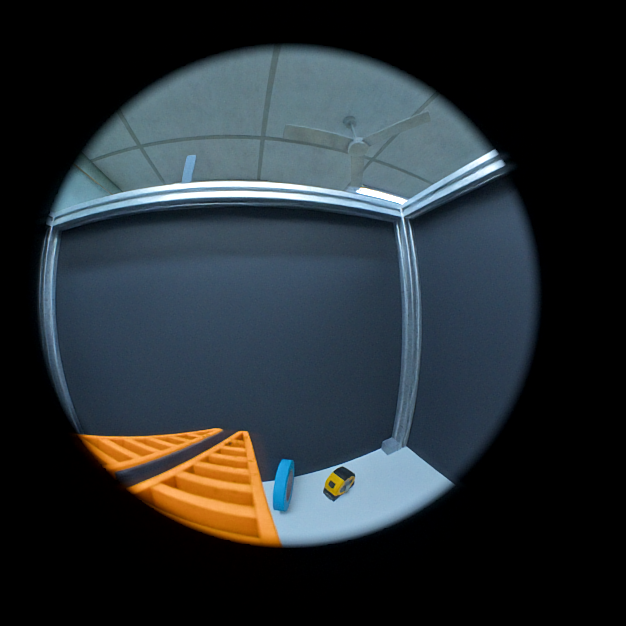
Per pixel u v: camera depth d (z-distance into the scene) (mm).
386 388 419
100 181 1142
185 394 312
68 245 250
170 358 310
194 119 964
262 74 674
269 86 778
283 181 2029
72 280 254
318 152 1522
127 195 260
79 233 259
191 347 321
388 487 267
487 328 231
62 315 242
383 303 421
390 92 729
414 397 396
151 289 307
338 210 388
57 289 239
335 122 1124
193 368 320
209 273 335
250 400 342
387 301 425
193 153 1353
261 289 357
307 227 384
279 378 357
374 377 410
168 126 952
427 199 317
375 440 410
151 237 308
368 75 630
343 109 977
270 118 1086
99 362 267
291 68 637
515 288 174
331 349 385
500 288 204
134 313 296
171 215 319
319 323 381
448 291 326
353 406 395
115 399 270
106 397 263
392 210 397
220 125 1089
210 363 328
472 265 262
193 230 330
